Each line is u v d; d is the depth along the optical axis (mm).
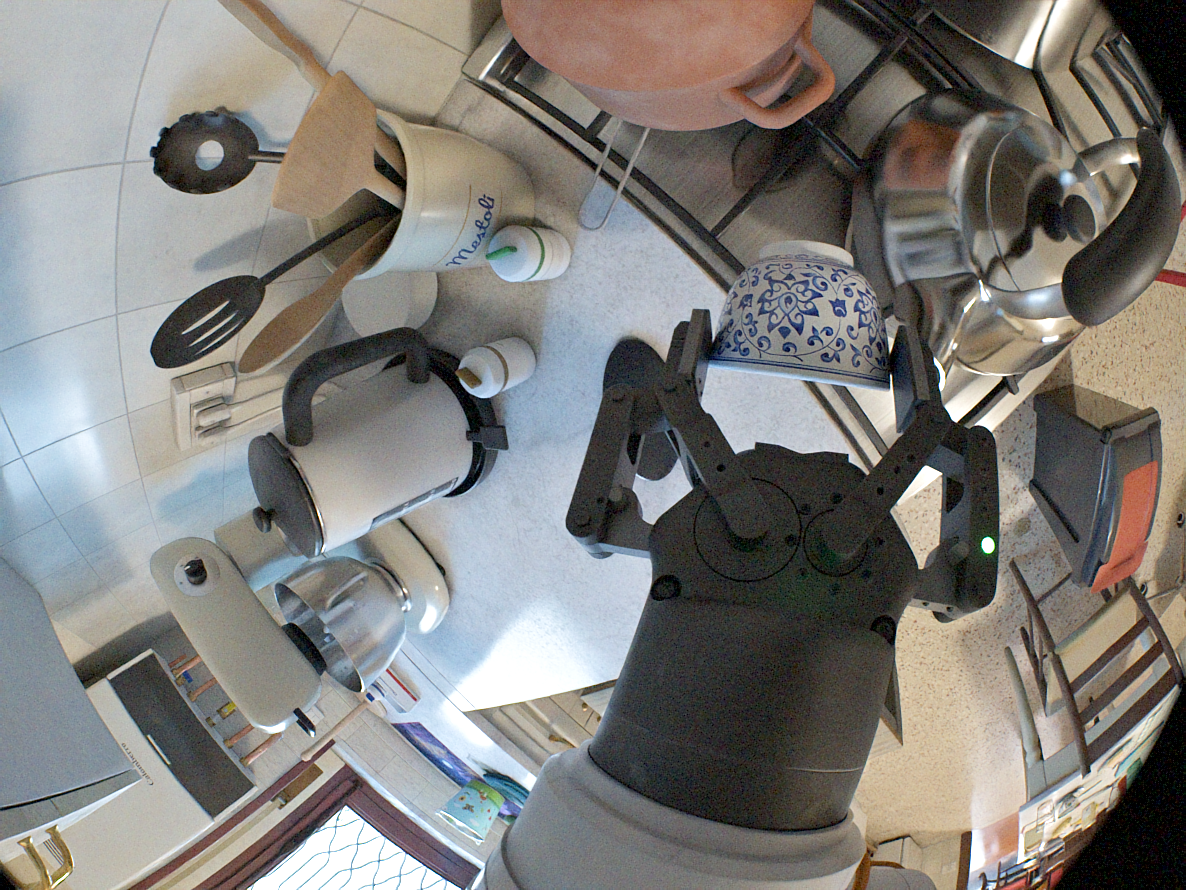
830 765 51
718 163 297
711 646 76
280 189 123
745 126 274
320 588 485
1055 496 535
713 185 306
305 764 858
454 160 258
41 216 133
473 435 424
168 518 542
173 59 142
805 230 281
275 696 378
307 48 155
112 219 194
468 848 910
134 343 294
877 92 203
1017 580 682
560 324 384
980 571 67
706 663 74
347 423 343
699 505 118
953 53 141
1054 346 105
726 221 288
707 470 117
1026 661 694
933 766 976
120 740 434
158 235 243
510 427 450
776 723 59
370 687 808
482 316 424
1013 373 150
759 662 68
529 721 847
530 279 330
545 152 336
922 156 133
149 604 665
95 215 178
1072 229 63
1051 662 380
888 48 164
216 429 445
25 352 178
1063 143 56
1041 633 476
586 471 139
